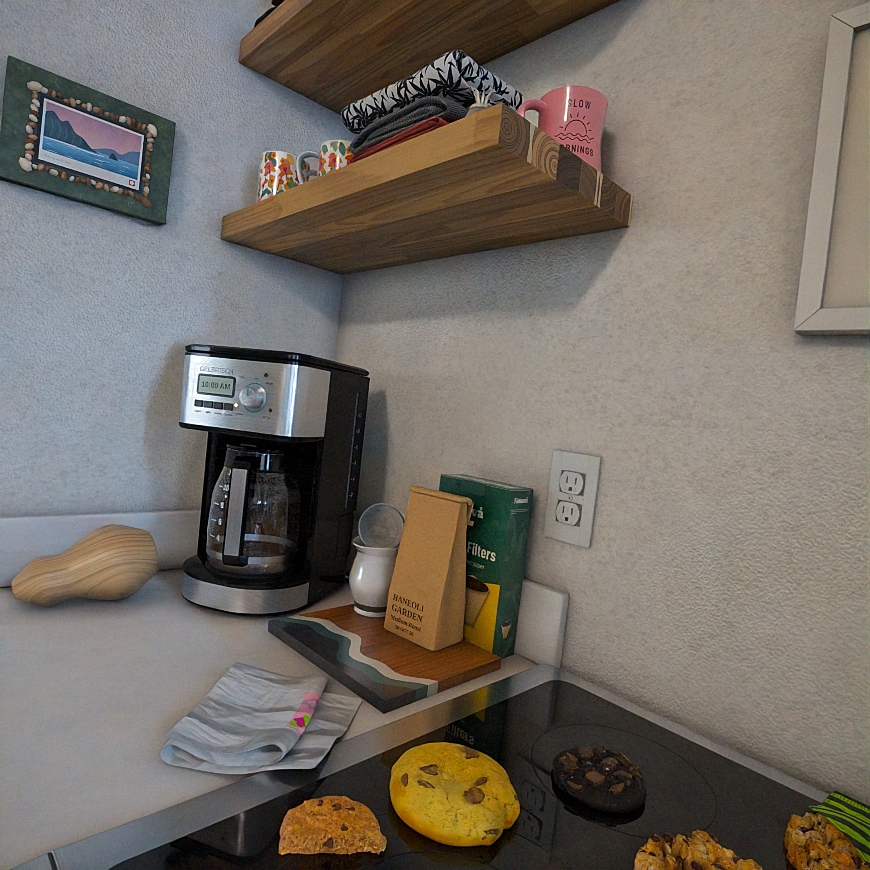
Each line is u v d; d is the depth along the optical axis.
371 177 0.653
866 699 0.500
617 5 0.716
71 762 0.448
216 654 0.662
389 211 0.729
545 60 0.795
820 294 0.519
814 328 0.522
